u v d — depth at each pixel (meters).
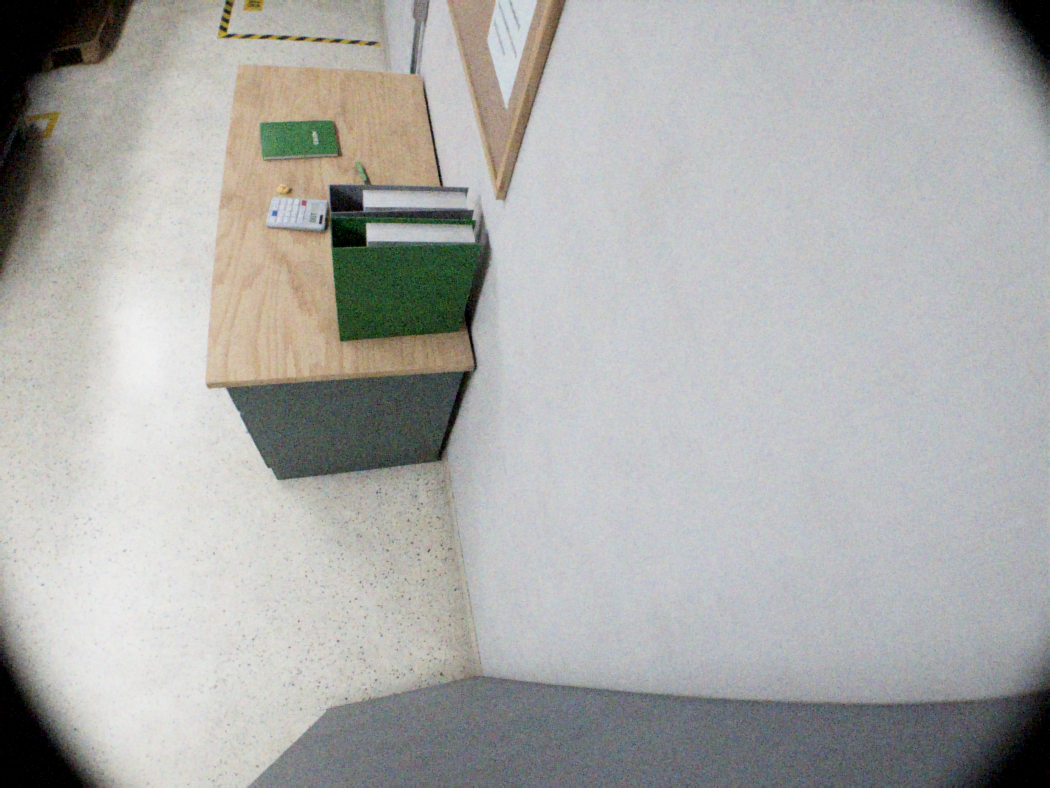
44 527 1.437
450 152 1.413
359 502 1.769
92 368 1.698
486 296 1.166
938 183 0.261
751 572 0.430
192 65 2.483
